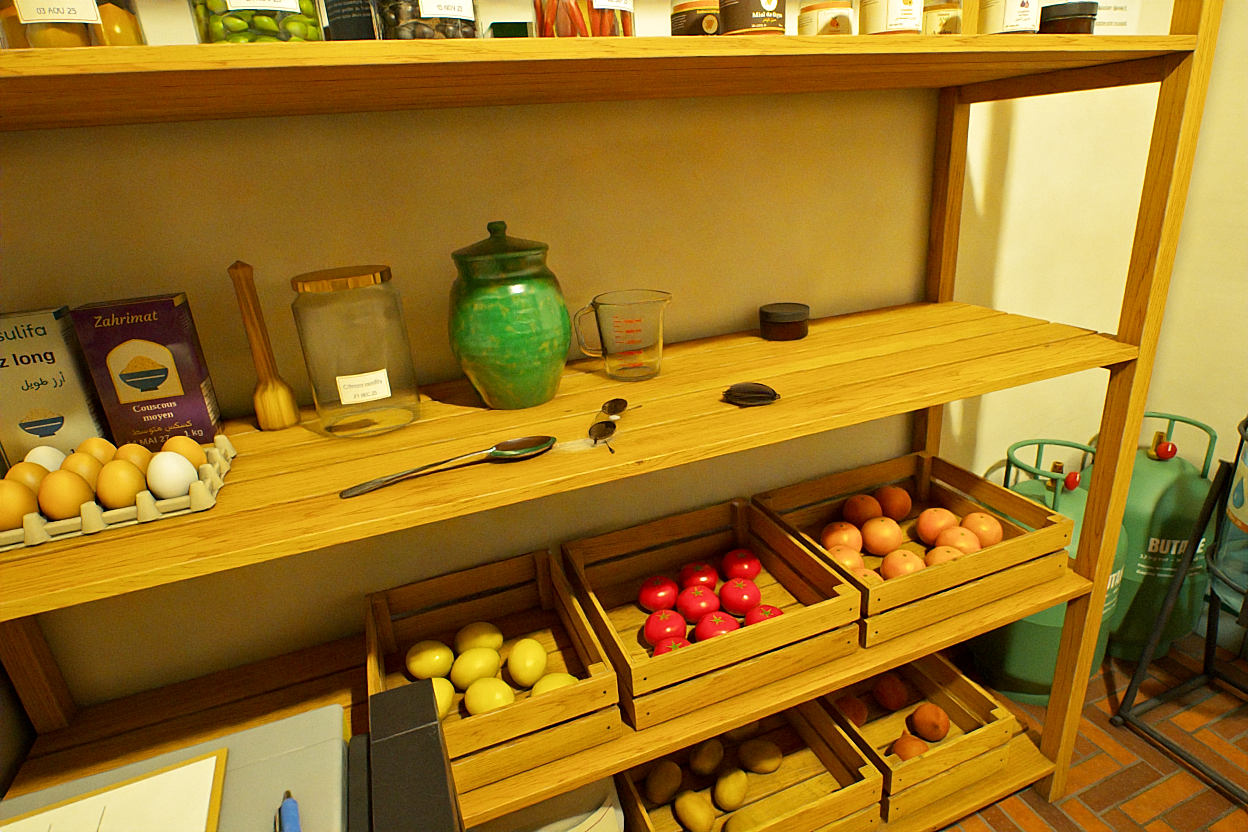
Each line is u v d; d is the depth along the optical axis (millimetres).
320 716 483
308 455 827
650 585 1137
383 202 978
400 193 982
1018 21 845
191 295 926
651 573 1257
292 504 704
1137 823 1274
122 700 1040
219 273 930
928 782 1211
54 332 800
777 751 1311
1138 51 840
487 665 986
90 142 836
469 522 1178
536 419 890
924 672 1463
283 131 907
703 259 1188
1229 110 1464
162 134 860
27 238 842
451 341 904
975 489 1312
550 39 588
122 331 820
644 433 820
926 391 889
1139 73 942
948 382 915
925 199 1321
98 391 831
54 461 739
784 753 1357
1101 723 1497
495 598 1154
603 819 1044
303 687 1043
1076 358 973
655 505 1308
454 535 1175
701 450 775
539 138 1028
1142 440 1780
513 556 1150
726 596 1112
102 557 626
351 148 942
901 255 1340
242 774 439
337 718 481
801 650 984
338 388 838
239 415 993
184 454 735
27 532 649
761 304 1258
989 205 1383
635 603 1173
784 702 955
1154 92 1456
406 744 459
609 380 1026
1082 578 1162
